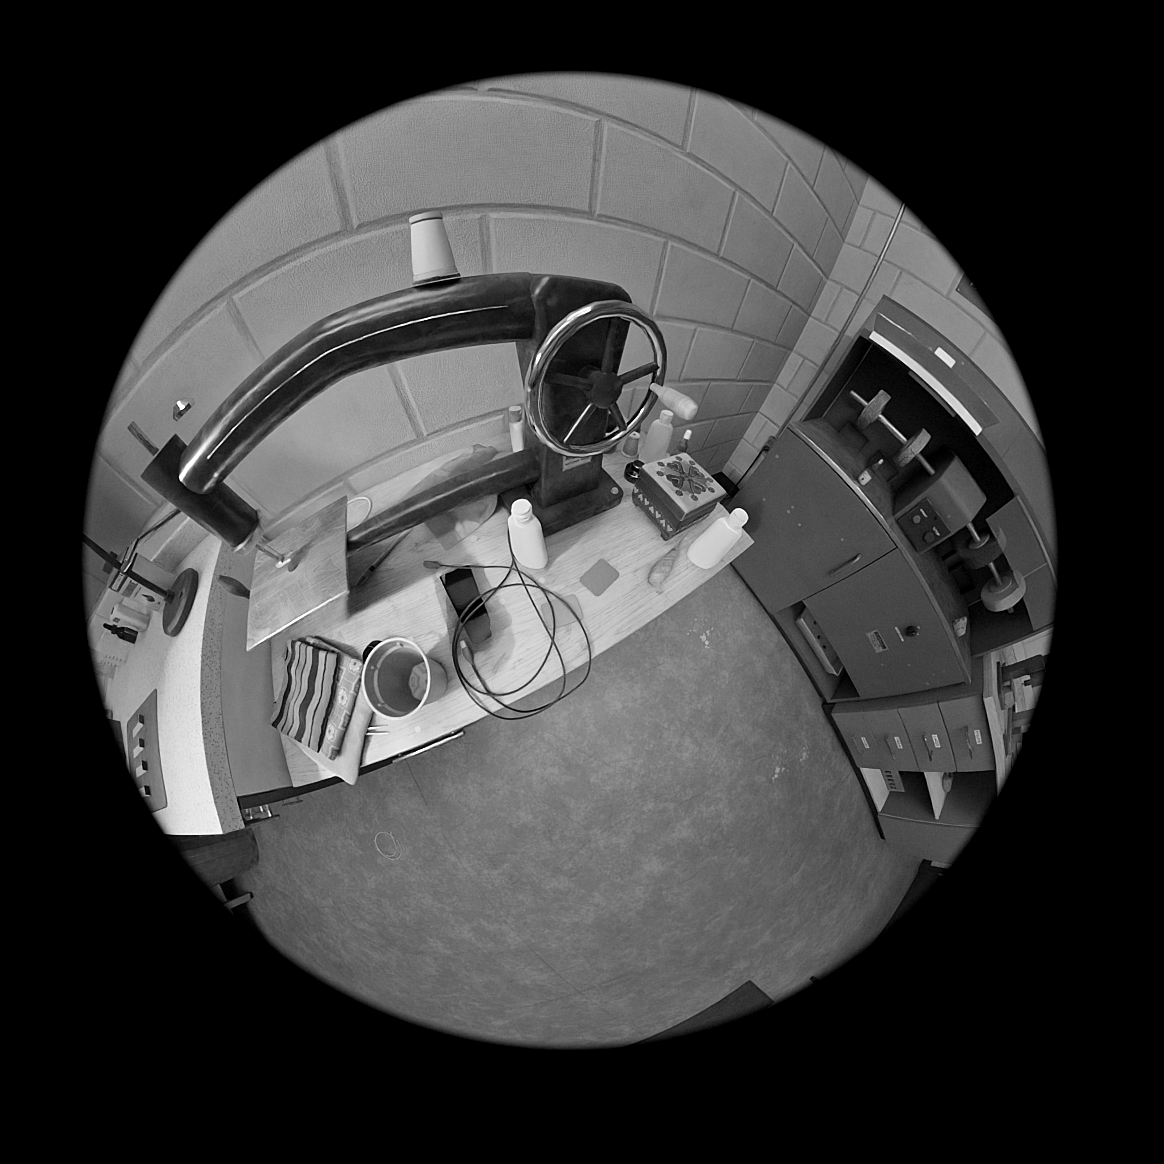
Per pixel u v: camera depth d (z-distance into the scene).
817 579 0.785
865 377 0.512
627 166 0.130
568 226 0.225
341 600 0.339
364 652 0.273
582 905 0.493
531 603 0.363
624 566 0.401
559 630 0.346
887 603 0.513
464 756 0.804
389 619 0.334
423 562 0.368
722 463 1.458
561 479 0.366
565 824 0.694
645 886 0.537
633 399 0.676
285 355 0.087
